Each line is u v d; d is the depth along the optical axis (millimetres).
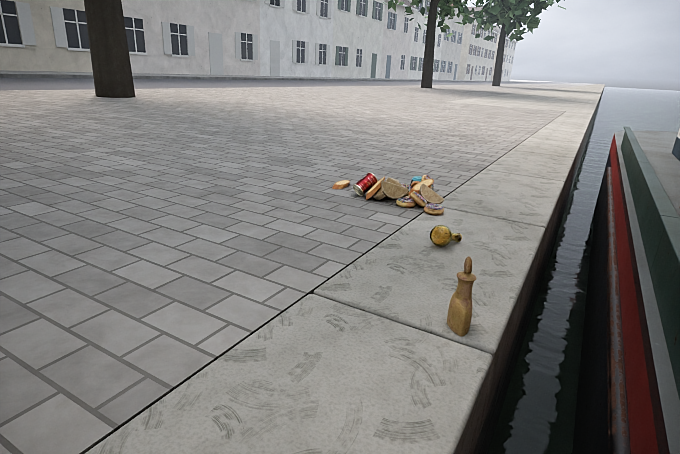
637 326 1316
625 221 2240
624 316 1587
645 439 948
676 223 1367
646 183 1925
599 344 2097
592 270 3725
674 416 864
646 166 2300
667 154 4170
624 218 2315
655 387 967
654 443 878
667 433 821
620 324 1592
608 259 2214
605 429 1430
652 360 1048
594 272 3457
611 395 1246
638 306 1375
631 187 2672
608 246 2386
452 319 1108
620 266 2018
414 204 2120
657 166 3525
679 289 1103
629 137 3515
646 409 997
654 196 1687
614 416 1158
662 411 876
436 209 2011
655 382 977
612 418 1158
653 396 966
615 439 1083
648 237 1702
